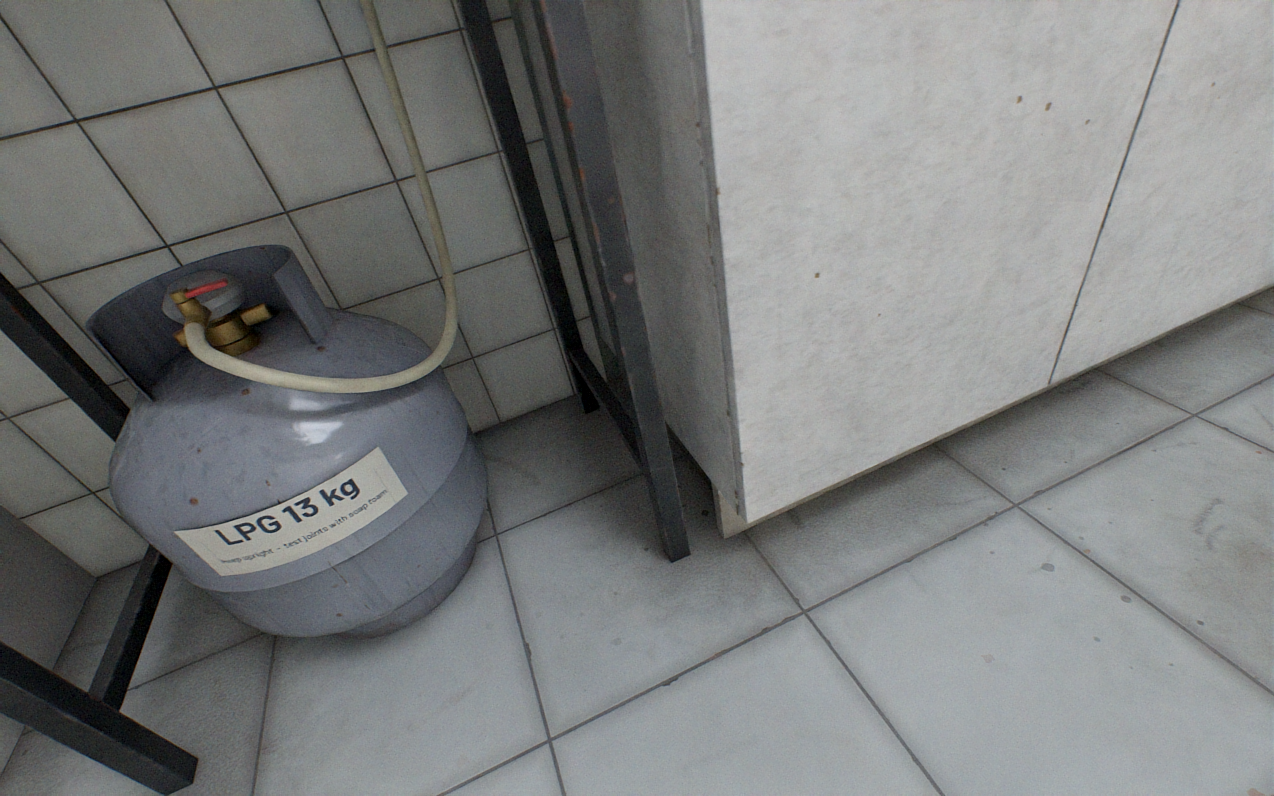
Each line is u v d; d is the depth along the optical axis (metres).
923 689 0.577
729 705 0.599
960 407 0.689
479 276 0.905
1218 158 0.619
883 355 0.585
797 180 0.438
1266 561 0.616
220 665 0.754
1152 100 0.535
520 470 0.953
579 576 0.763
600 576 0.756
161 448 0.529
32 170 0.649
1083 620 0.602
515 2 0.741
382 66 0.680
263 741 0.661
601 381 0.858
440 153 0.793
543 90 0.771
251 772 0.635
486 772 0.590
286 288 0.555
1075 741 0.520
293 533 0.548
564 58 0.394
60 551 0.887
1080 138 0.526
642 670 0.646
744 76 0.380
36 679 0.511
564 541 0.815
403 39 0.711
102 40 0.615
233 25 0.647
